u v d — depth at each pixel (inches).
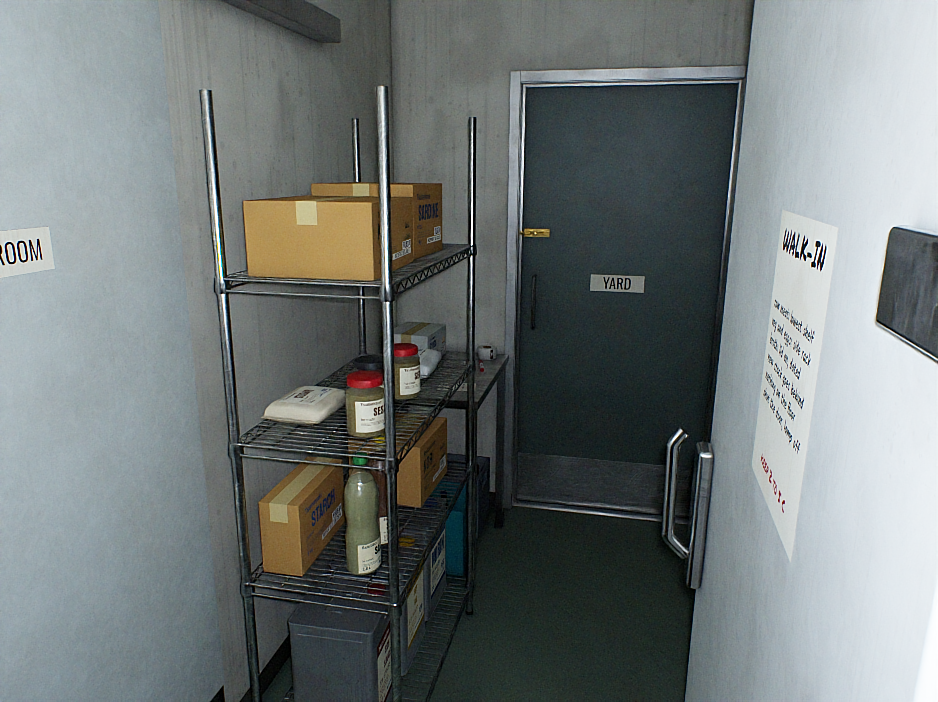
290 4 78.78
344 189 74.74
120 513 57.38
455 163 122.61
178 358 63.73
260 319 81.92
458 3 116.01
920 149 15.73
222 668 74.45
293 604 95.37
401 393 77.38
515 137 118.99
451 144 121.95
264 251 61.54
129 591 59.06
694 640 48.10
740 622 32.67
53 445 50.06
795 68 28.45
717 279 120.86
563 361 130.47
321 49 93.47
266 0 73.65
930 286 13.61
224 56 71.51
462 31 116.96
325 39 90.76
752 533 31.22
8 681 47.47
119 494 57.13
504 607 105.77
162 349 61.41
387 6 117.06
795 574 23.82
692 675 48.02
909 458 15.30
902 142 16.79
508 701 87.08
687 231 120.00
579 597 108.36
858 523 18.16
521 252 126.06
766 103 34.15
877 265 17.94
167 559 63.93
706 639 42.73
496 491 134.23
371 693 71.92
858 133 20.08
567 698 87.63
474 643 97.70
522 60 116.01
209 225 70.72
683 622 102.51
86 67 50.94
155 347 60.46
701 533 45.29
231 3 71.24
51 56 47.83
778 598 25.91
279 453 88.66
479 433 134.30
